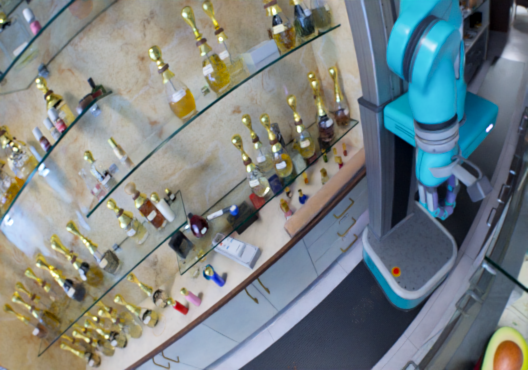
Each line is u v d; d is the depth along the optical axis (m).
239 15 0.709
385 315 0.958
